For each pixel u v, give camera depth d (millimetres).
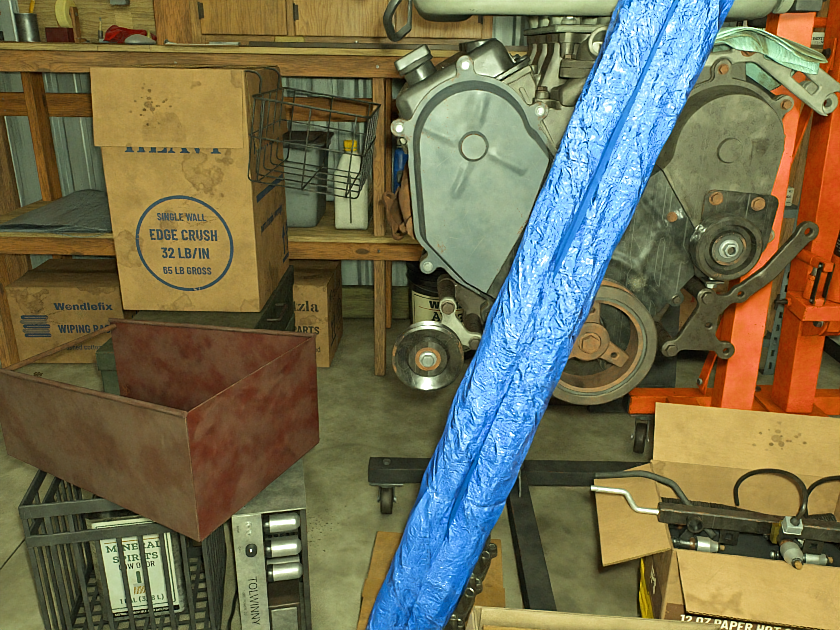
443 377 977
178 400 1520
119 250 1808
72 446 1225
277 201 2061
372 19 2396
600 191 703
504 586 1580
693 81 665
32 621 1463
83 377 2529
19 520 1770
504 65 959
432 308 2603
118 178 1743
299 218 2473
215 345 1431
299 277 2609
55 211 2527
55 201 2715
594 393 944
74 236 2379
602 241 726
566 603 1534
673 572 927
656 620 894
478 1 866
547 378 790
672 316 2293
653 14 626
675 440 1114
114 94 1659
